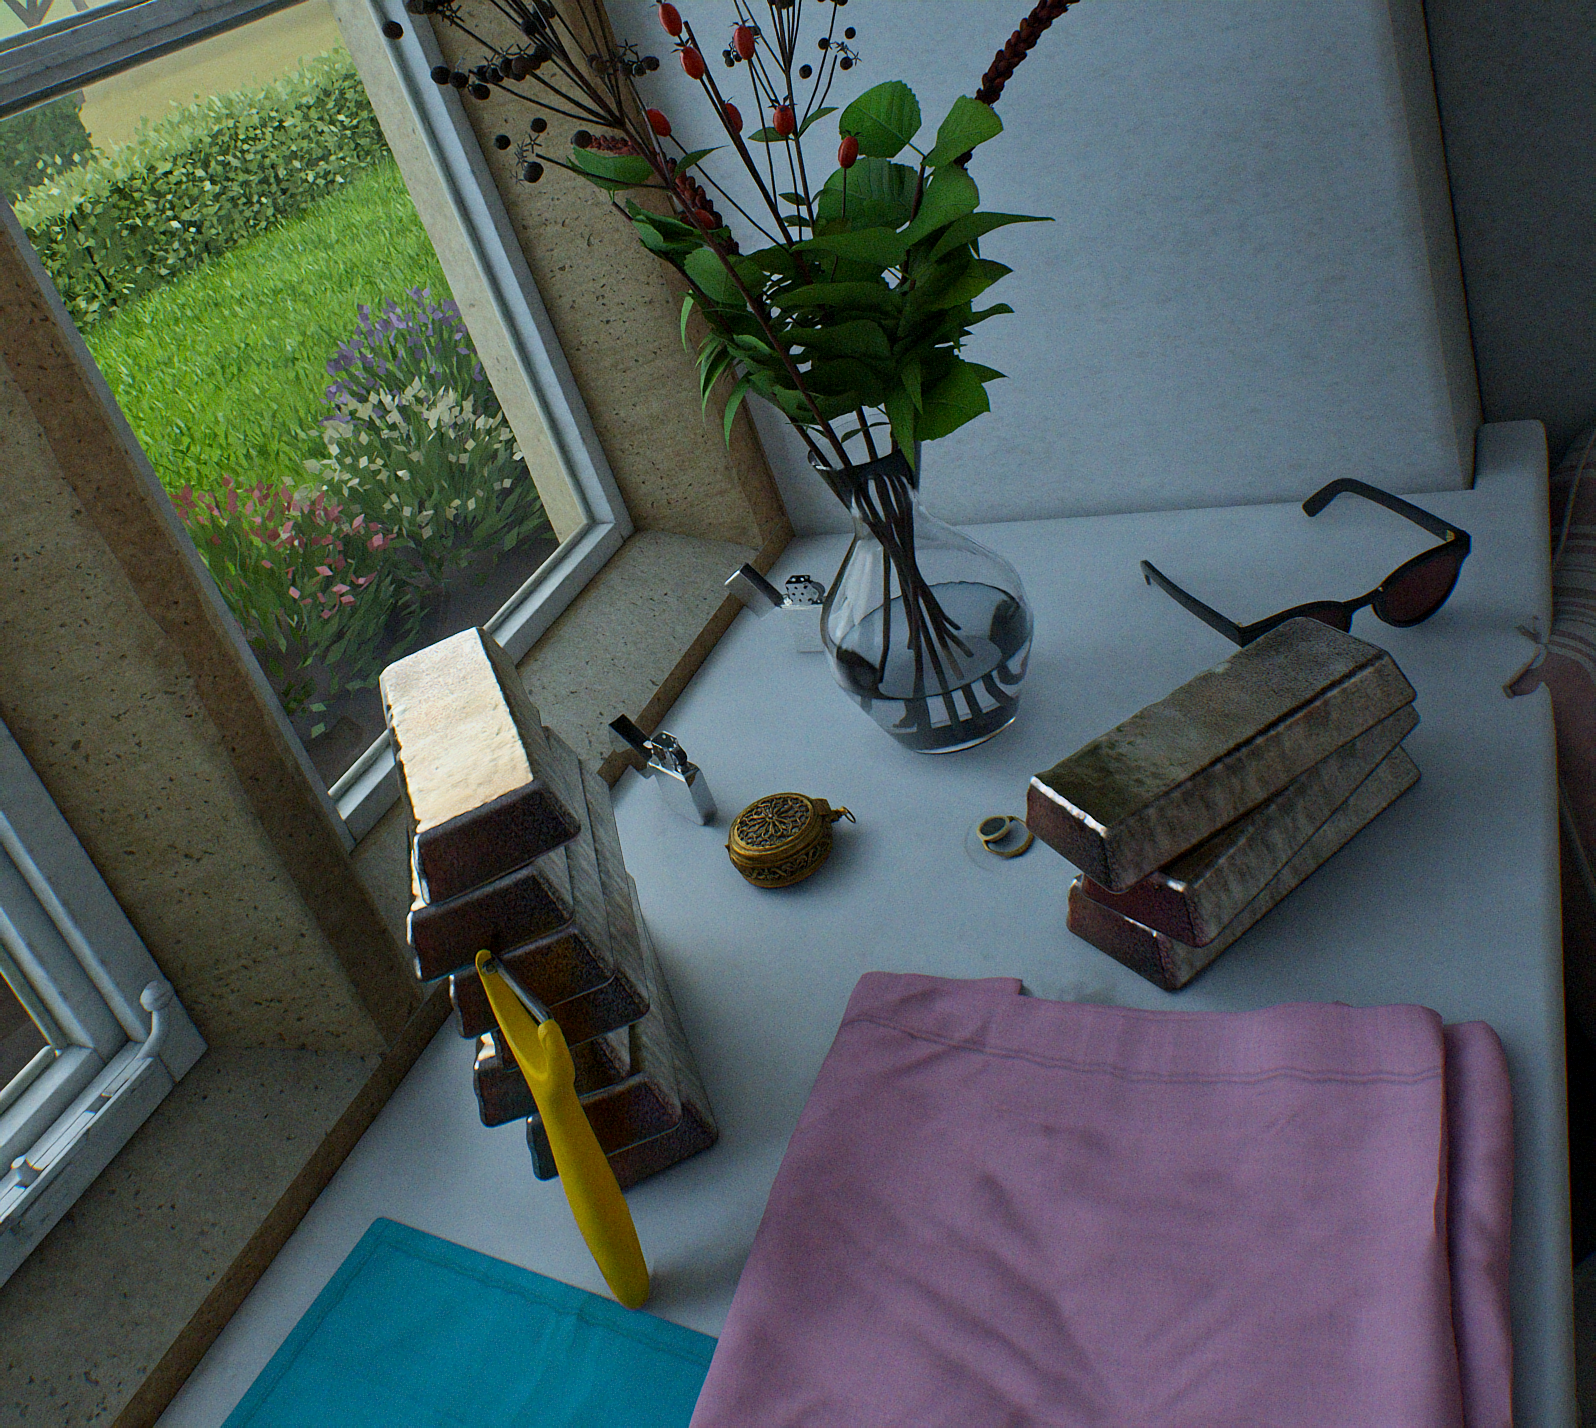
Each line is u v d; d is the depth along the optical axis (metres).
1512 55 0.916
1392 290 0.871
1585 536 0.910
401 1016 0.761
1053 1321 0.523
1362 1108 0.548
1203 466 0.982
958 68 0.916
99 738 0.669
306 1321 0.638
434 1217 0.667
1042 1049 0.627
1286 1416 0.466
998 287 0.981
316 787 0.830
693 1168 0.642
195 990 0.725
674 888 0.819
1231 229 0.895
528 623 1.002
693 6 0.975
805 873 0.787
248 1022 0.735
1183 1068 0.596
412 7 0.539
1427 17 0.927
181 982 0.722
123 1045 0.713
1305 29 0.818
